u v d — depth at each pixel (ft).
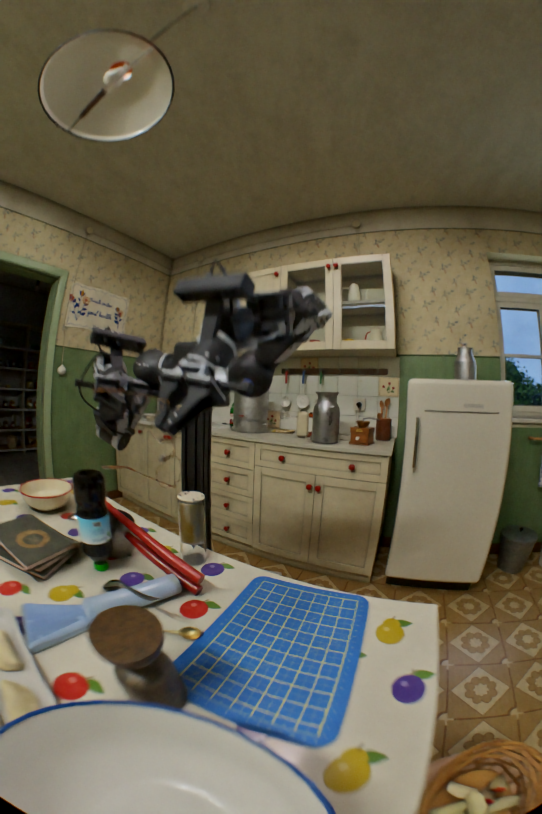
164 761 0.218
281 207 6.605
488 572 3.865
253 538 5.390
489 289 4.953
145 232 7.567
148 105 1.240
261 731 0.422
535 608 2.289
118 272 7.533
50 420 5.778
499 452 3.383
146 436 7.033
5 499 1.663
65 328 6.128
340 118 3.400
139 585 1.083
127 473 7.507
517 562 3.491
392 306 5.124
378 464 4.401
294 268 6.146
